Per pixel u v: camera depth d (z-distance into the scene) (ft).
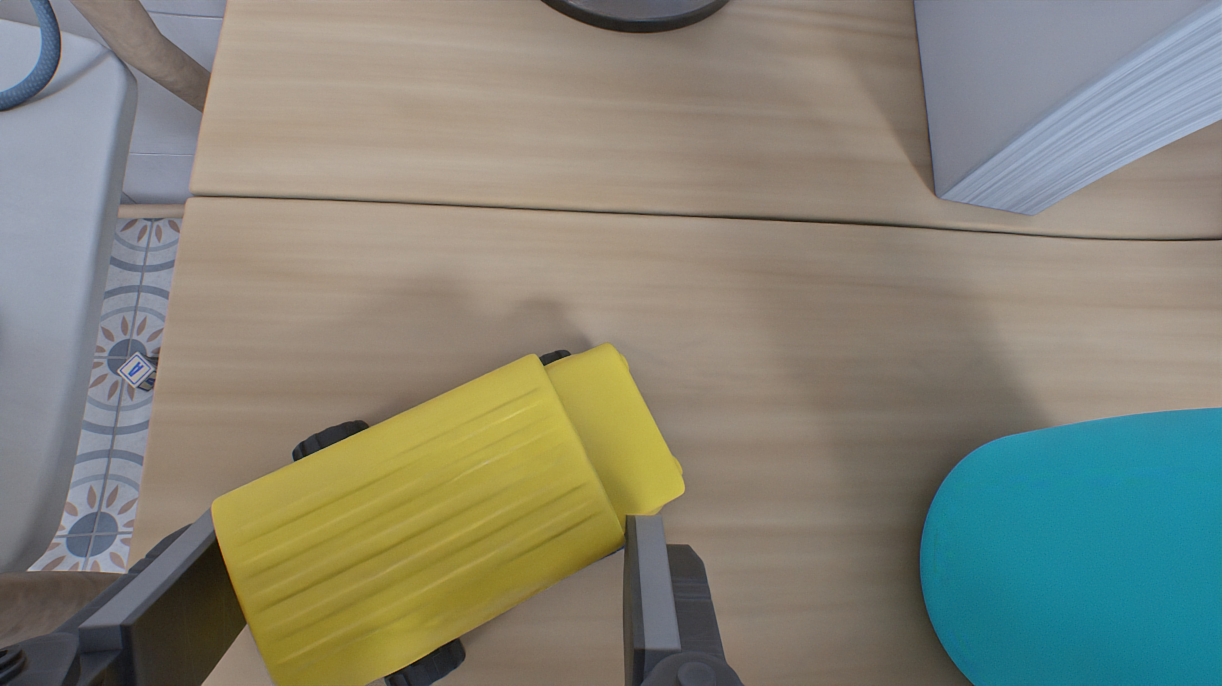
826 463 0.560
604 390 0.463
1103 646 0.361
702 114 0.642
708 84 0.653
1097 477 0.382
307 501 0.358
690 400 0.559
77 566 2.578
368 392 0.526
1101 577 0.358
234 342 0.522
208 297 0.529
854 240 0.625
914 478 0.566
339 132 0.585
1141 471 0.361
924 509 0.560
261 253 0.545
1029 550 0.406
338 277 0.548
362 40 0.615
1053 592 0.384
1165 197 0.693
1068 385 0.614
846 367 0.587
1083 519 0.376
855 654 0.518
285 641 0.336
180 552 0.352
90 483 2.664
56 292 1.108
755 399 0.567
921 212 0.645
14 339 1.079
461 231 0.574
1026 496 0.427
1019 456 0.468
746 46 0.673
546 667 0.487
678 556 0.386
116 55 1.248
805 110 0.660
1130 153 0.547
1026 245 0.652
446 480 0.369
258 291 0.536
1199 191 0.699
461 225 0.576
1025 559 0.408
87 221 1.149
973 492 0.486
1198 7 0.422
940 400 0.591
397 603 0.349
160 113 2.328
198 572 0.350
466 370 0.541
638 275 0.585
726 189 0.622
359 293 0.547
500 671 0.482
